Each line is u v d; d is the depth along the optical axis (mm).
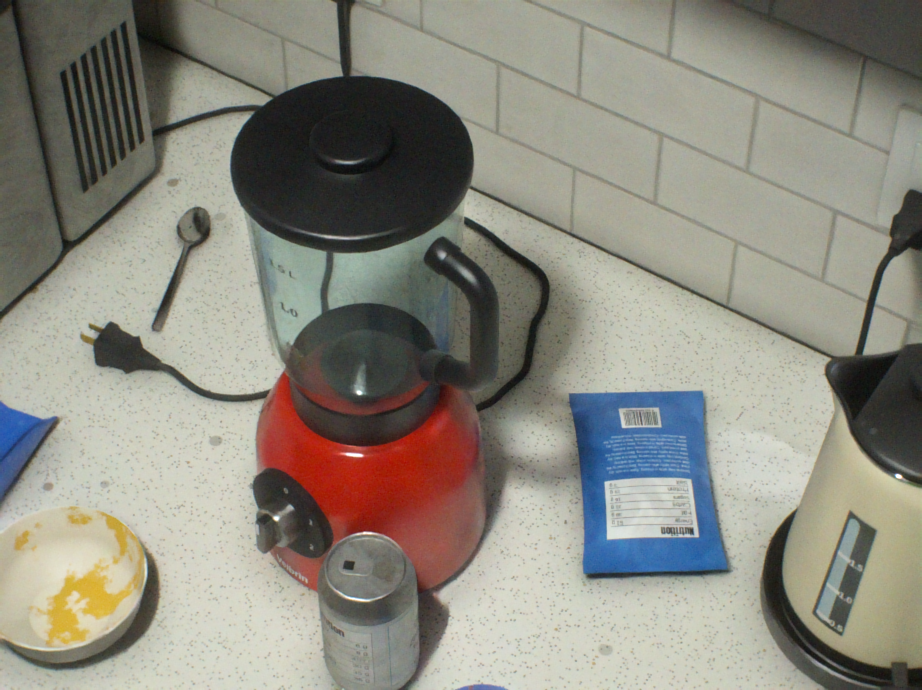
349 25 1611
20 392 1502
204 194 1652
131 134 1589
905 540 1208
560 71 1497
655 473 1410
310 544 1315
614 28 1432
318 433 1280
